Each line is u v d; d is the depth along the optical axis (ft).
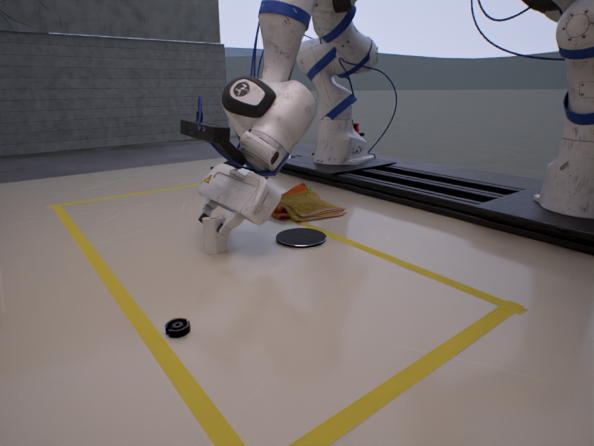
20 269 2.253
